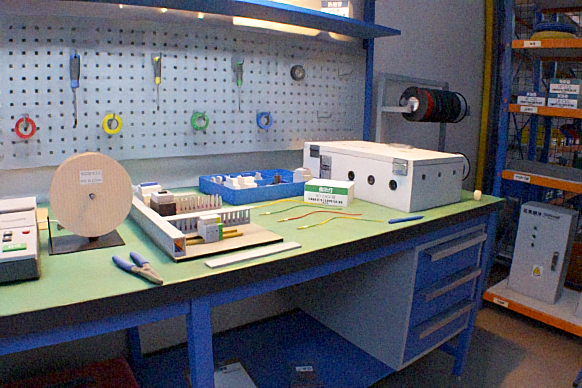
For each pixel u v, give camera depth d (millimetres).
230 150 1498
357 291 1375
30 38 1017
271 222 1049
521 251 2112
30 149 1080
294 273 884
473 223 1350
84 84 1143
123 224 980
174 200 1062
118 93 1214
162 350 1518
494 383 1530
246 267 762
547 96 1862
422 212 1188
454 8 2280
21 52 1010
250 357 1497
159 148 1332
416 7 2062
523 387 1483
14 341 551
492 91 2568
